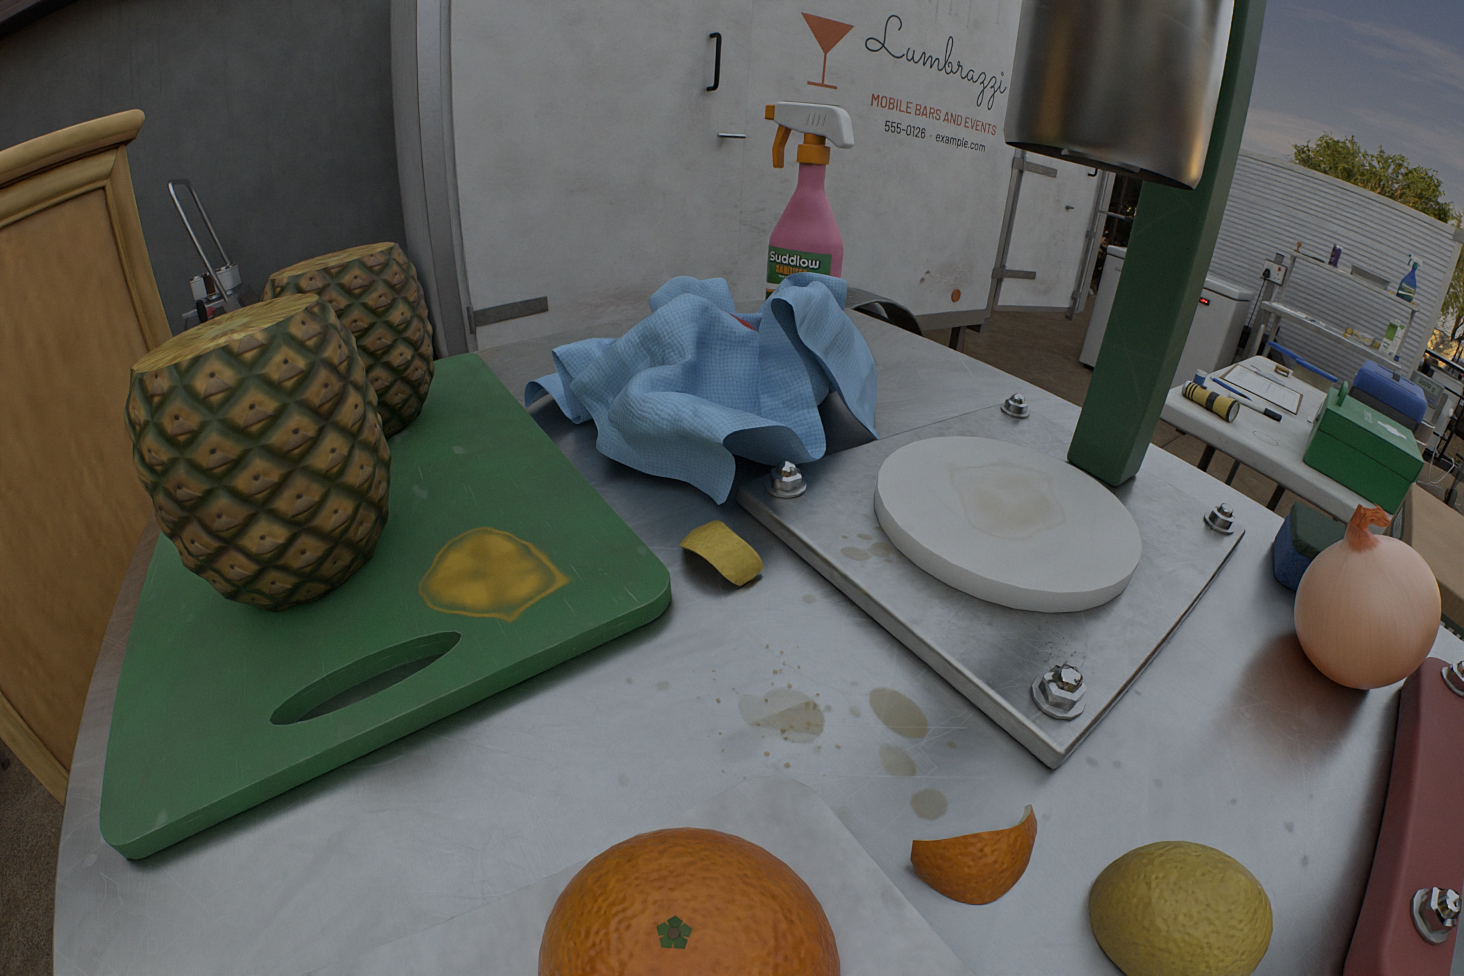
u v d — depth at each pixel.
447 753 0.170
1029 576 0.235
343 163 1.725
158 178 1.162
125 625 0.176
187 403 0.123
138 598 0.191
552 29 0.947
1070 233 2.549
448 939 0.115
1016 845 0.151
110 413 0.282
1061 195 2.379
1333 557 0.217
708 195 1.452
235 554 0.154
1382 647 0.185
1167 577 0.264
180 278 1.449
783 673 0.215
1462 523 0.511
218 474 0.138
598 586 0.228
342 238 1.904
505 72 0.949
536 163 1.124
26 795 0.589
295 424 0.155
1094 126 0.152
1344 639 0.200
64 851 0.088
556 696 0.196
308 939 0.109
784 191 1.617
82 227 0.202
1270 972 0.123
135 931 0.085
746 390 0.335
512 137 1.052
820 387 0.342
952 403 0.440
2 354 0.161
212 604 0.187
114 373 0.278
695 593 0.246
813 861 0.148
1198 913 0.119
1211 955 0.113
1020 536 0.258
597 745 0.182
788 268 0.559
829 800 0.175
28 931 0.373
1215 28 0.122
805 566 0.267
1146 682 0.223
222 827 0.125
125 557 0.318
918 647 0.223
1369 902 0.129
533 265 1.266
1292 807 0.171
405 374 0.295
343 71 1.487
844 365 0.346
